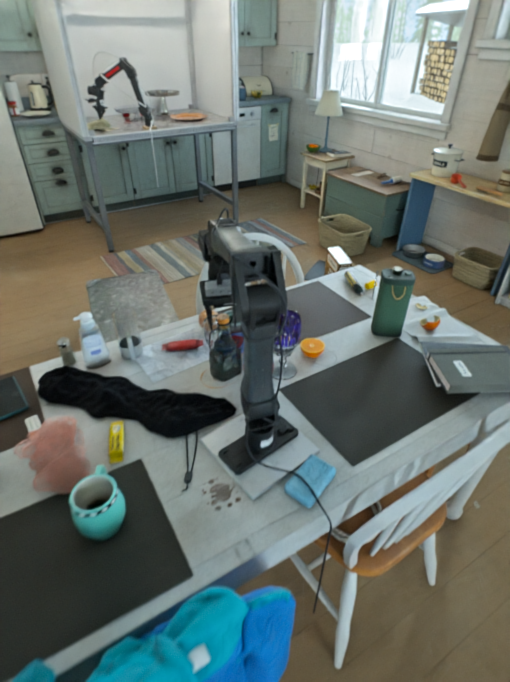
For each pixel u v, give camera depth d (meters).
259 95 4.590
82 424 1.042
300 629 1.344
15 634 0.679
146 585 0.739
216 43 3.499
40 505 0.863
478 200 3.217
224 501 0.873
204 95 3.935
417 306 1.473
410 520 0.924
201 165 4.569
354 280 1.575
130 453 0.971
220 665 0.597
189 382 1.166
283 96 4.743
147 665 0.537
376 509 1.176
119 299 2.297
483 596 1.422
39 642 0.670
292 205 4.555
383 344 1.303
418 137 3.489
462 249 3.207
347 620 1.178
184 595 0.728
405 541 1.113
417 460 0.970
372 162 3.982
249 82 4.714
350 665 1.268
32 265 3.402
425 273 3.294
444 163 3.087
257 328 0.762
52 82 3.391
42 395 1.097
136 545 0.796
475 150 3.122
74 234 3.913
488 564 1.507
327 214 4.099
